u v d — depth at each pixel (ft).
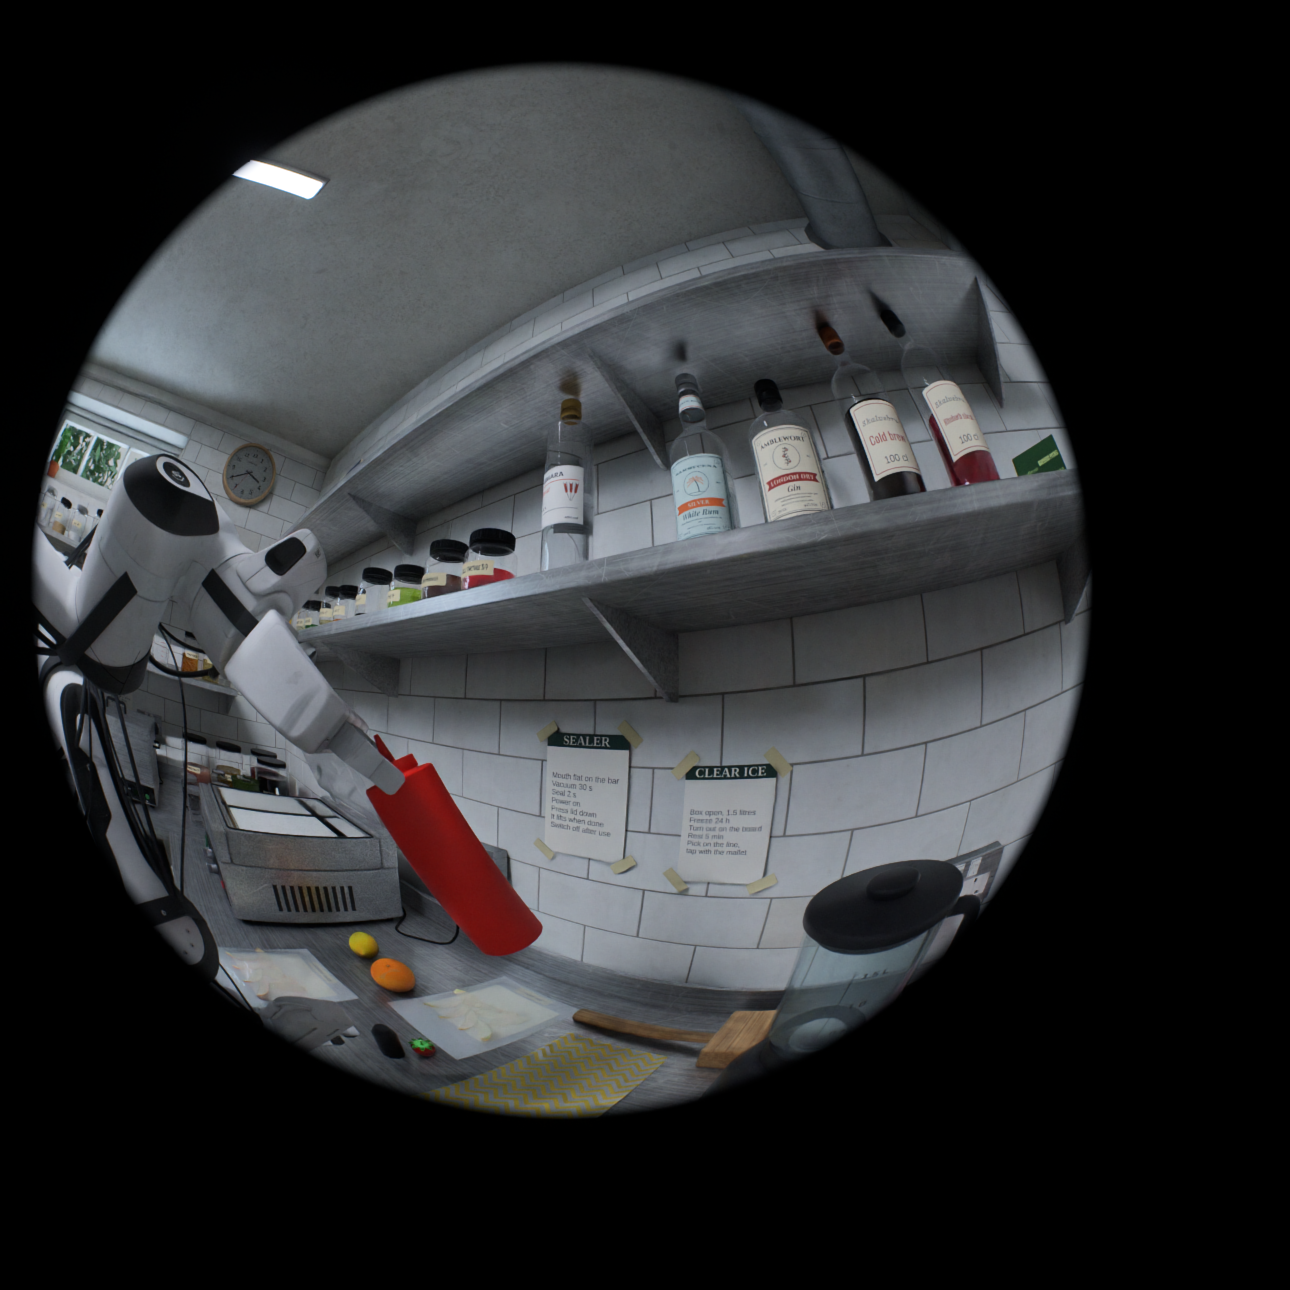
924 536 0.802
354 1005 0.920
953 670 1.108
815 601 1.416
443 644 2.486
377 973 1.214
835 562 1.040
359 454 5.314
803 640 1.629
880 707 1.322
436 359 4.328
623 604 1.518
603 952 1.676
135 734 2.107
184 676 0.797
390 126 1.094
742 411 2.046
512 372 1.972
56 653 0.274
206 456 4.343
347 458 5.640
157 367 2.792
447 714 2.857
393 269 2.919
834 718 1.448
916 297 0.885
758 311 1.405
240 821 1.980
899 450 1.033
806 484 1.200
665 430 2.333
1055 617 0.651
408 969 1.345
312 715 0.577
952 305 0.763
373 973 1.217
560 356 1.858
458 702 2.816
